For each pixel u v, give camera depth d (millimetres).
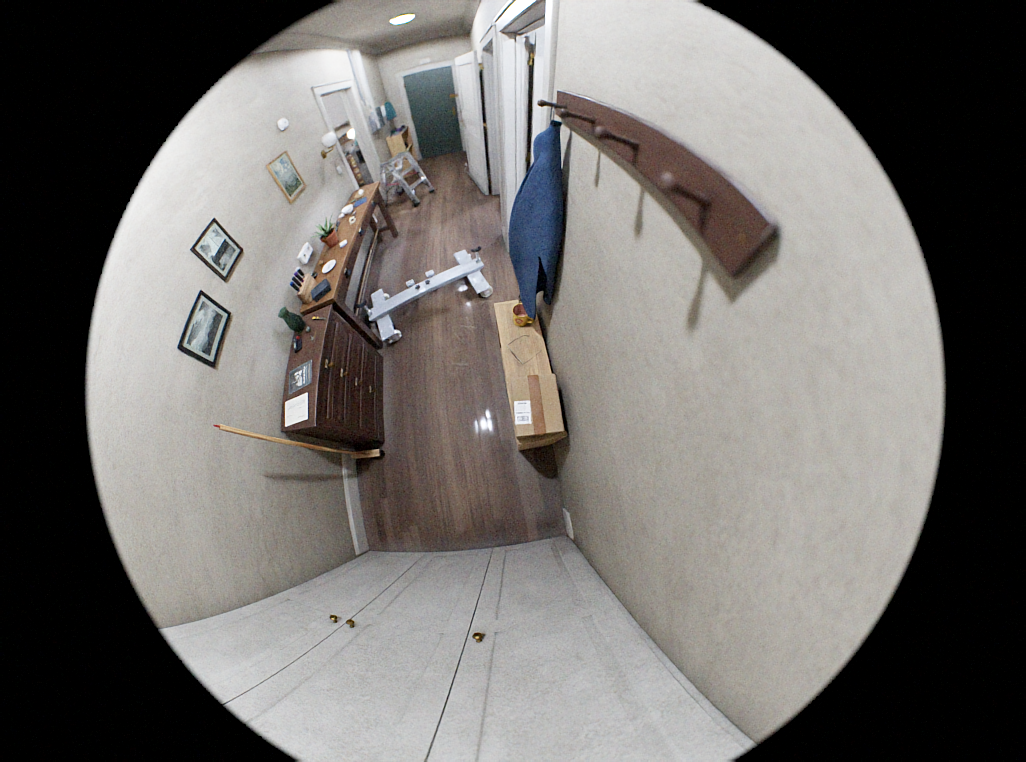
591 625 505
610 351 576
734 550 199
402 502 1583
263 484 730
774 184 77
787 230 91
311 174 967
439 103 2158
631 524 554
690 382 308
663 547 392
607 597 639
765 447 173
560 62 216
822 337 90
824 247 59
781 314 134
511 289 2115
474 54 700
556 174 494
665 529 390
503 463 1679
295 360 1058
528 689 271
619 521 636
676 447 359
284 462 929
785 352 138
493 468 1668
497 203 2579
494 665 378
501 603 748
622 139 205
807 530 92
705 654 165
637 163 235
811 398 111
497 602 751
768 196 92
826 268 65
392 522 1533
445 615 659
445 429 1749
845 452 66
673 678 181
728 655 116
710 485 271
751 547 169
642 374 447
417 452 1697
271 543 637
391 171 2055
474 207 2557
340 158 1269
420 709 179
